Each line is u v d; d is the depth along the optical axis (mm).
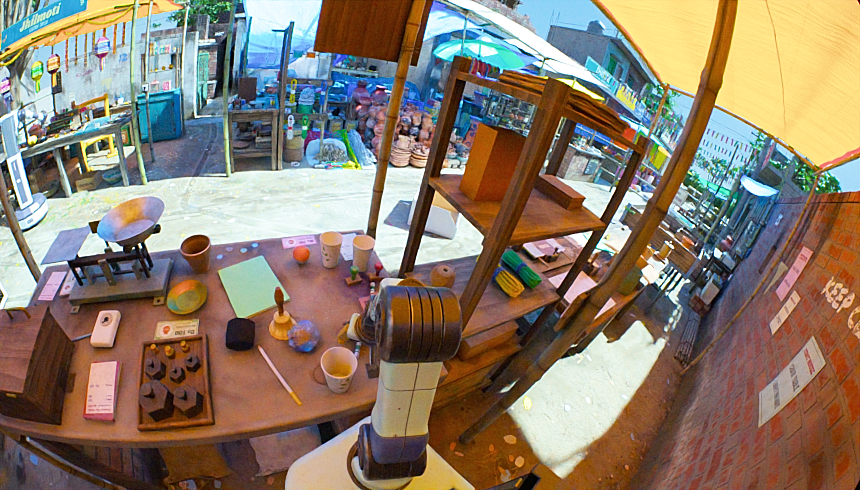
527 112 5648
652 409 1515
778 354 531
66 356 316
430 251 2628
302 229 2454
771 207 1794
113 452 419
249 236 2198
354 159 3904
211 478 749
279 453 920
